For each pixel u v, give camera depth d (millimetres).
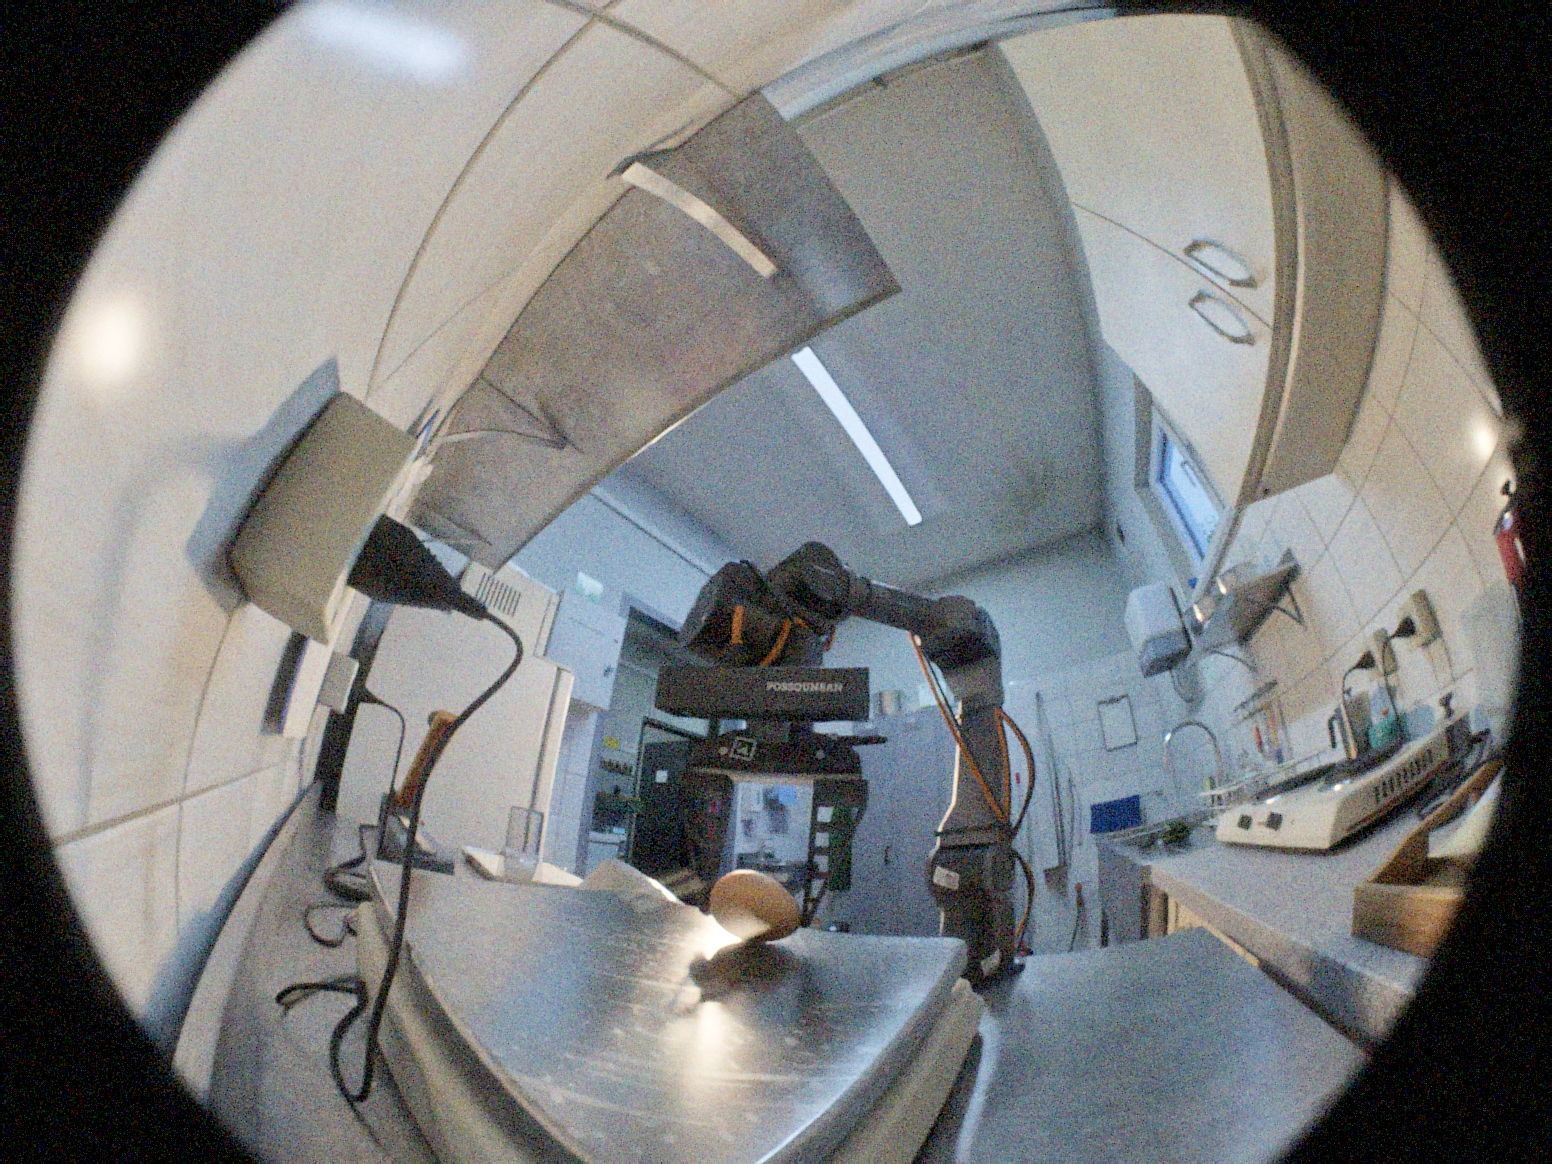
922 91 723
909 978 130
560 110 73
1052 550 2837
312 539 90
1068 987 214
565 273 394
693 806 4766
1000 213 1098
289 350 52
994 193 1030
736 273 410
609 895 278
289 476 83
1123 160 266
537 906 195
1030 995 223
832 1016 100
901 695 2842
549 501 768
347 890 233
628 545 2355
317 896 191
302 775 371
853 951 178
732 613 284
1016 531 2808
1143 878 531
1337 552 331
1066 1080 94
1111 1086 71
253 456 60
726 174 303
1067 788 2084
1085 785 2047
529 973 101
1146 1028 105
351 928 174
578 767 1732
